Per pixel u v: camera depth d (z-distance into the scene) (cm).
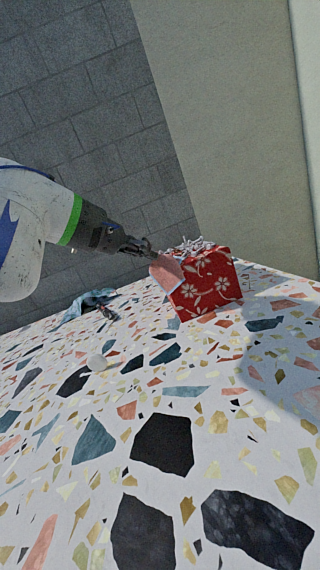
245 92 112.9
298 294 47.7
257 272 68.0
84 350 62.4
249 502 19.4
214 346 41.8
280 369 31.3
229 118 115.9
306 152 125.1
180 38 102.9
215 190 127.0
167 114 112.2
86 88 105.0
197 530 19.0
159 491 22.8
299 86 113.7
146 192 123.1
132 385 40.2
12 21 94.7
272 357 33.9
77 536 21.9
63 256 129.4
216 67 108.1
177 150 118.0
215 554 17.3
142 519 21.2
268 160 124.9
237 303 54.3
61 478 28.3
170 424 29.7
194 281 52.3
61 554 21.0
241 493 20.2
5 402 51.9
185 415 30.1
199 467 23.5
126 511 22.3
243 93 112.9
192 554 17.8
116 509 22.8
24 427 40.7
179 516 20.3
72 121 108.6
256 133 119.7
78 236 33.4
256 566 16.0
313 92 108.0
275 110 117.1
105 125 110.7
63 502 25.4
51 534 22.9
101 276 136.0
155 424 30.6
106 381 44.5
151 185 122.2
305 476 19.6
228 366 35.6
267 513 18.4
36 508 26.0
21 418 43.6
